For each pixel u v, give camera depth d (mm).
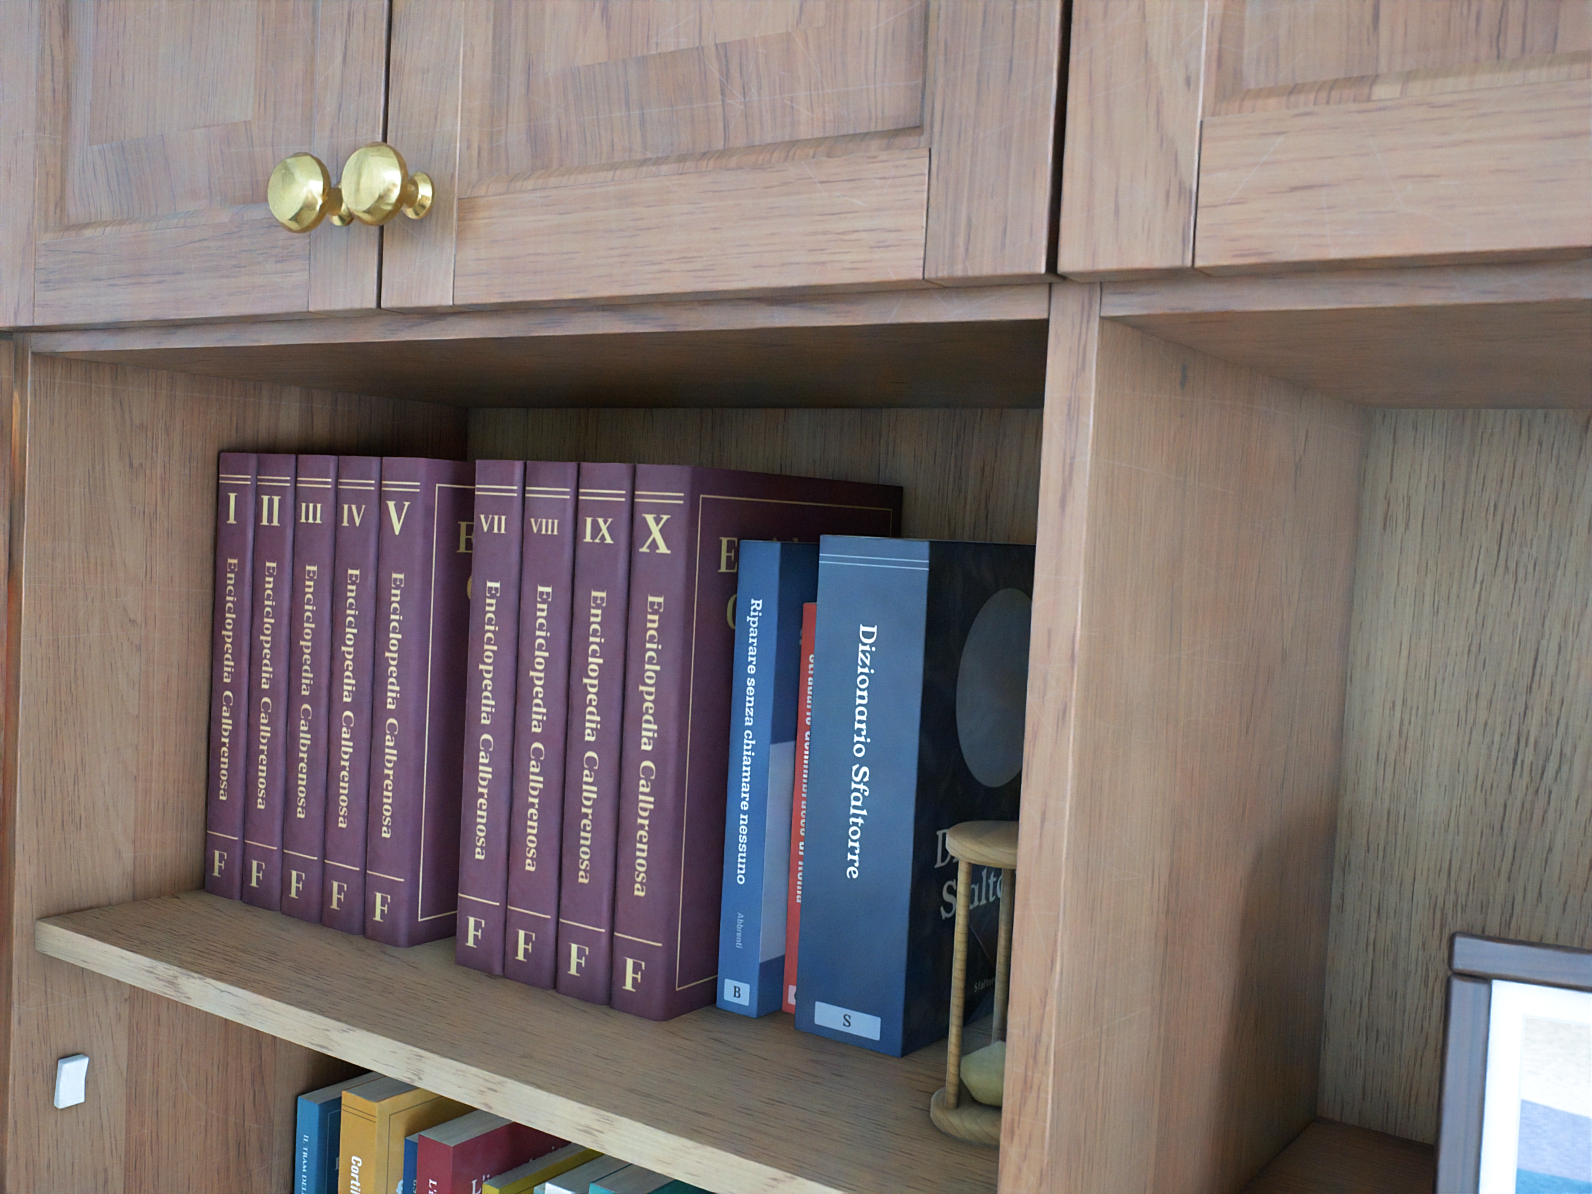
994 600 781
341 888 904
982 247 512
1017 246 505
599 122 613
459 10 648
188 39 754
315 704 915
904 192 529
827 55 550
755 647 781
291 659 928
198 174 758
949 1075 648
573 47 614
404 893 876
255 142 730
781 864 792
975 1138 635
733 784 790
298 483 922
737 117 576
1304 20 458
